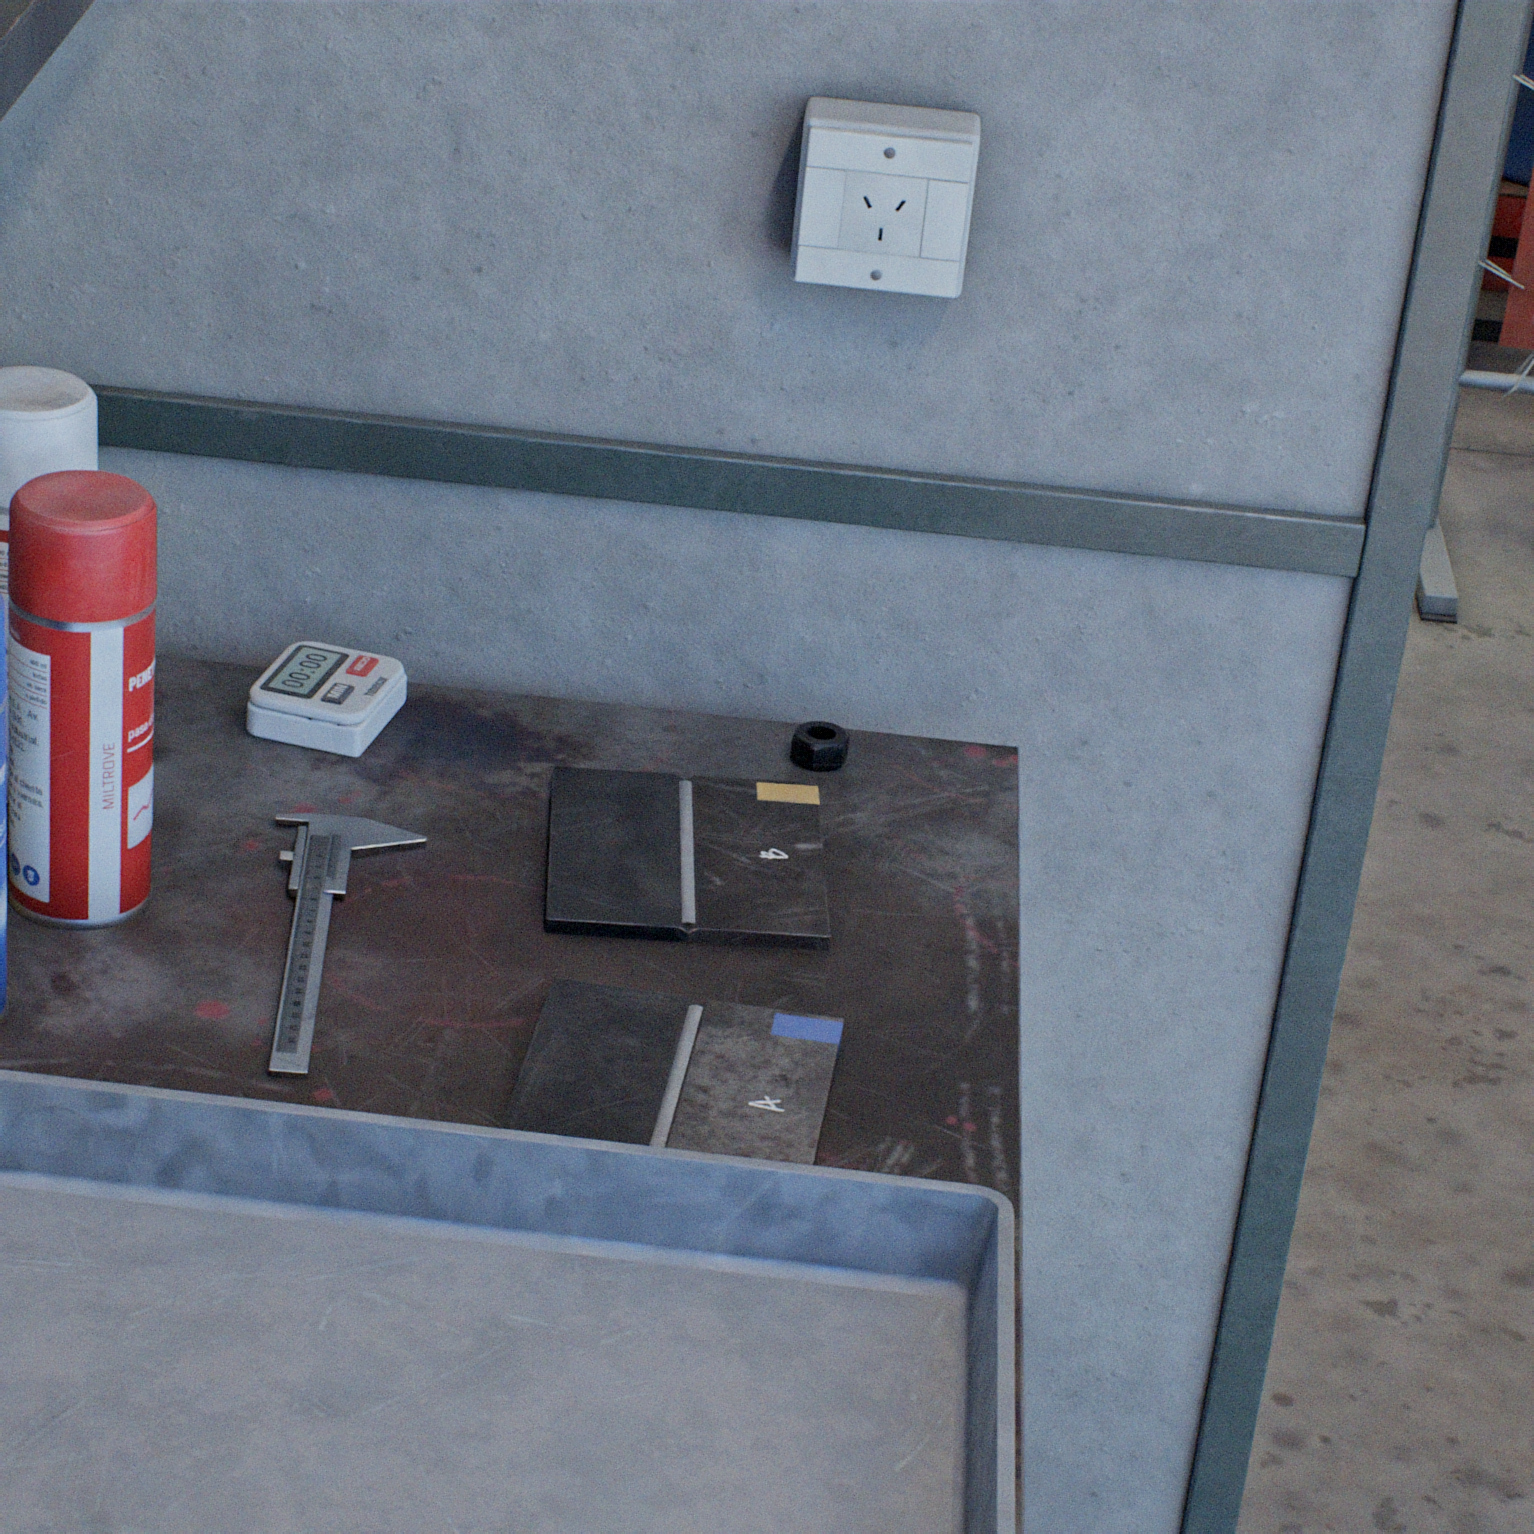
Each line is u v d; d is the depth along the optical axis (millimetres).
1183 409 1872
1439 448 1863
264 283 1870
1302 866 1987
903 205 1785
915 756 1898
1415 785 3901
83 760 1635
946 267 1798
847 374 1874
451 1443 1370
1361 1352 3001
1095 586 1920
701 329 1868
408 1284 1453
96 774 1640
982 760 1901
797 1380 1424
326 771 1828
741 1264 1485
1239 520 1887
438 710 1896
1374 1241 3143
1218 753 1959
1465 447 4756
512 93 1817
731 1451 1382
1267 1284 2100
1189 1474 2176
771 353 1872
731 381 1880
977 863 1804
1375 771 1948
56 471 1630
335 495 1921
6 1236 1455
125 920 1683
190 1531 1312
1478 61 1772
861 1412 1411
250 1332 1416
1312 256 1831
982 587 1924
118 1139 1481
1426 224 1810
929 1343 1454
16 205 1859
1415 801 3868
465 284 1864
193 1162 1483
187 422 1897
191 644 1966
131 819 1663
